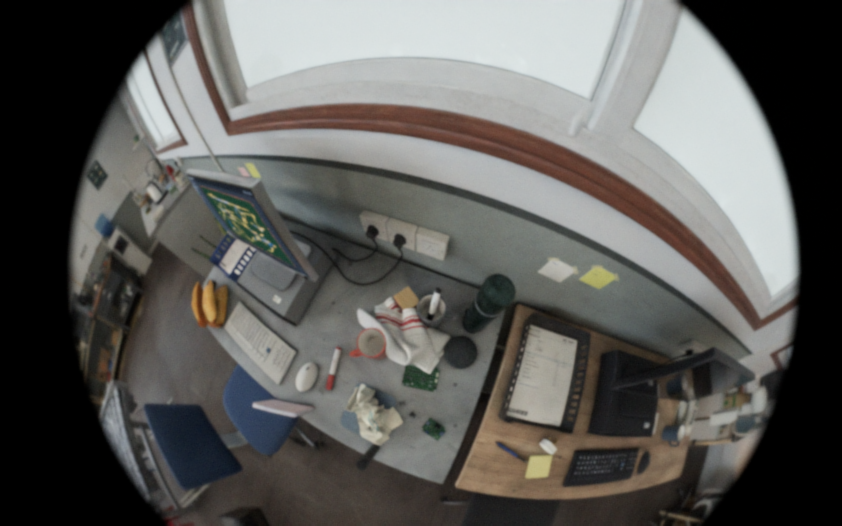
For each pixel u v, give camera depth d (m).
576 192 0.308
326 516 0.694
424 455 0.464
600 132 0.216
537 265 0.516
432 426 0.504
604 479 0.360
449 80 0.269
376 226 0.593
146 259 1.341
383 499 0.824
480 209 0.441
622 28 0.079
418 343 0.551
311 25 0.190
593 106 0.210
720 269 0.189
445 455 0.465
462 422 0.514
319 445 0.930
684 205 0.194
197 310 0.504
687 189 0.179
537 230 0.423
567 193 0.319
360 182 0.499
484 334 0.639
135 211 1.021
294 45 0.230
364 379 0.560
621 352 0.515
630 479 0.337
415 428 0.502
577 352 0.604
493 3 0.134
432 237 0.550
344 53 0.255
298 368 0.555
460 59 0.236
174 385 0.871
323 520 0.670
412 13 0.175
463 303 0.683
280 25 0.174
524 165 0.297
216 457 0.353
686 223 0.211
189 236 0.971
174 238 0.829
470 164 0.357
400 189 0.476
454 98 0.260
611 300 0.492
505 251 0.523
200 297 0.551
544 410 0.520
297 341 0.595
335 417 0.498
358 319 0.645
